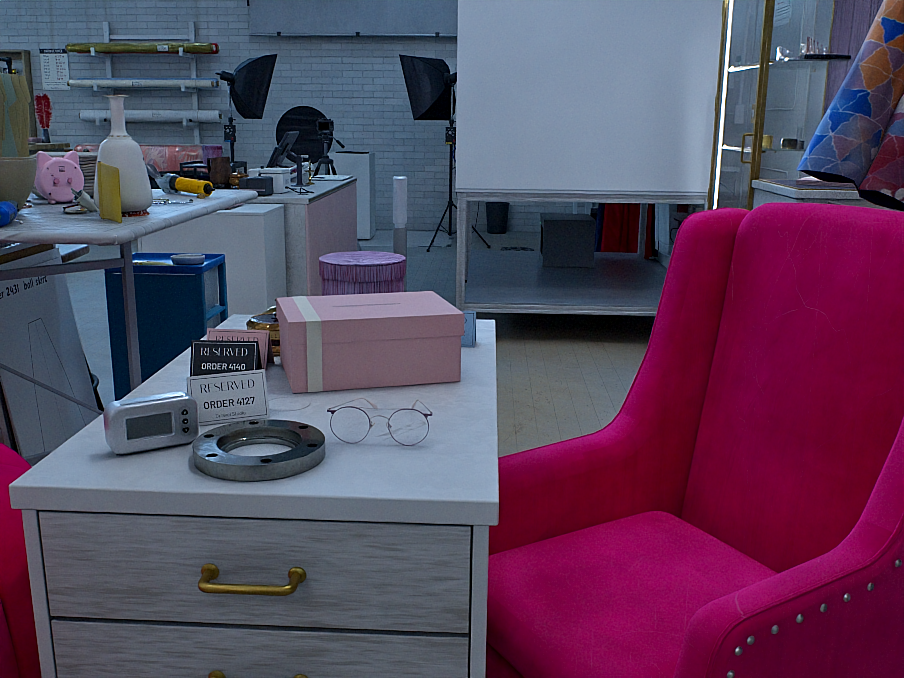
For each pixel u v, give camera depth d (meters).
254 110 7.844
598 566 1.385
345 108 9.210
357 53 9.071
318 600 1.007
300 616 1.013
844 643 1.146
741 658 1.045
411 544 0.984
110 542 1.003
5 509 1.165
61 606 1.026
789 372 1.426
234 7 9.024
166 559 1.004
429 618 1.005
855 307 1.347
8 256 2.449
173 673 1.040
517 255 6.178
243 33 9.081
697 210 5.537
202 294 2.754
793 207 1.491
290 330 1.300
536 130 4.358
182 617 1.021
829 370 1.368
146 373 2.826
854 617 1.144
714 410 1.597
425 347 1.367
